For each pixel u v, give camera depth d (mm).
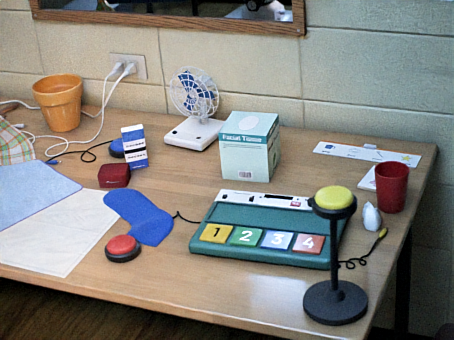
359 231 1726
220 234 1694
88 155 2123
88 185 1987
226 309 1540
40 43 2376
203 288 1601
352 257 1649
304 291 1567
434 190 2116
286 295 1561
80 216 1865
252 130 1896
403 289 2189
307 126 2169
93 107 2380
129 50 2268
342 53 2026
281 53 2092
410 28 1925
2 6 2363
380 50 1983
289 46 2073
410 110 2031
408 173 1735
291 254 1624
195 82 2063
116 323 2684
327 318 1468
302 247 1630
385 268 1608
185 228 1790
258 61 2129
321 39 2029
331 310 1481
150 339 2602
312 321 1490
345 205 1327
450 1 1855
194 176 1983
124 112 2332
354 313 1473
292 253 1626
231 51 2145
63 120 2229
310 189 1889
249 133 1884
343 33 1998
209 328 2627
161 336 2611
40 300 2821
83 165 2078
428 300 2296
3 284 2918
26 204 1928
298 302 1540
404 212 1774
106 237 1784
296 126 2182
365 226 1730
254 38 2100
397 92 2020
